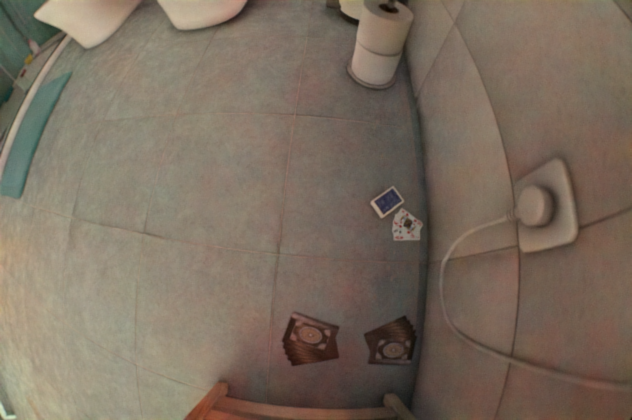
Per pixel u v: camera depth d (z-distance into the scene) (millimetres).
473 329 259
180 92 560
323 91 559
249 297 426
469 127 326
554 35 117
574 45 94
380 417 284
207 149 510
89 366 342
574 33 87
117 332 383
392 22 378
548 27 121
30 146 509
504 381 164
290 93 555
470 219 318
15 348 279
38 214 450
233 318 413
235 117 534
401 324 412
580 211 121
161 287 422
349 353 398
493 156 267
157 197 477
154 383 356
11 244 407
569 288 120
